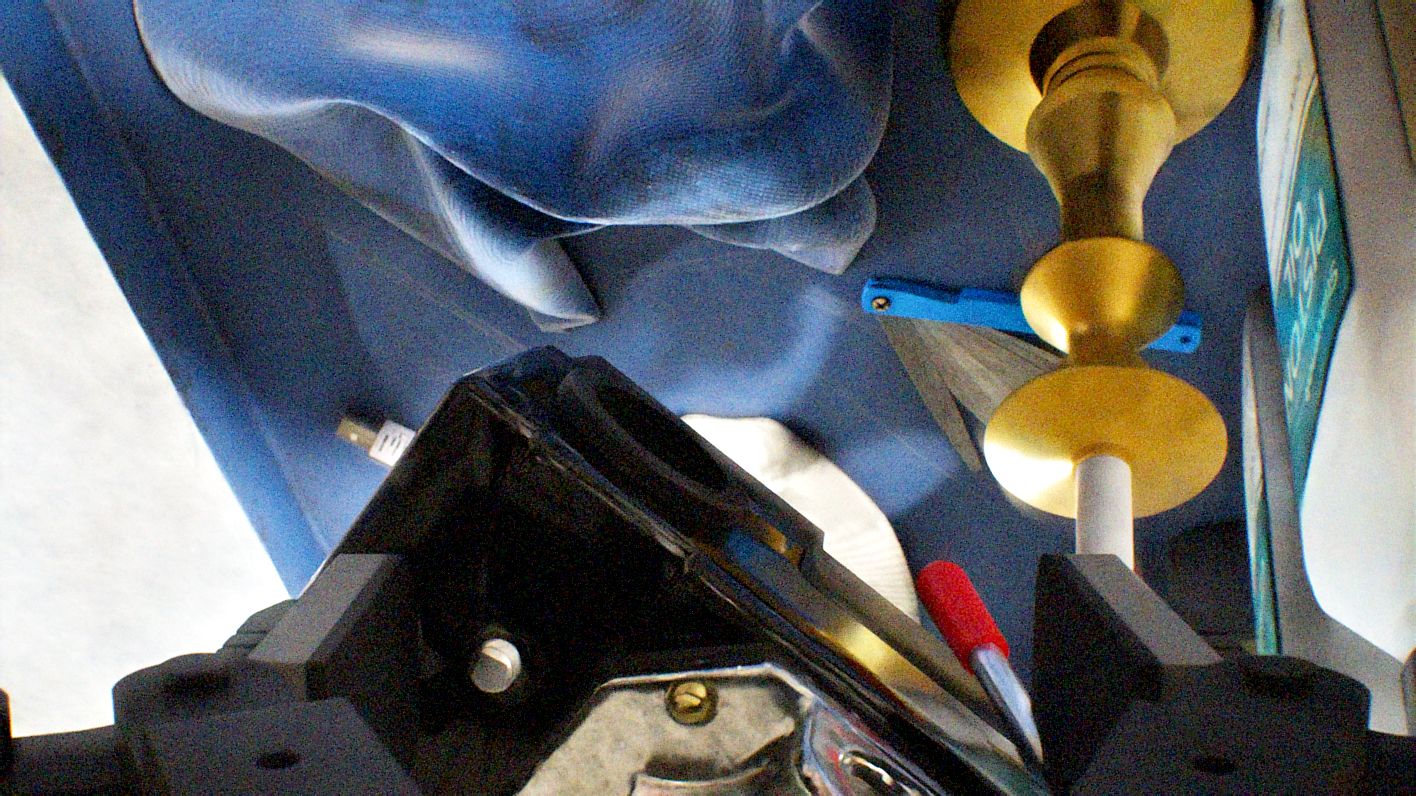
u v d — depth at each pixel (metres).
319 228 0.556
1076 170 0.381
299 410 0.640
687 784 0.149
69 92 0.514
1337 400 0.310
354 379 0.618
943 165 0.481
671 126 0.416
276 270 0.578
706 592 0.153
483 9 0.464
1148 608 0.131
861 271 0.521
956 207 0.493
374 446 0.620
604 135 0.435
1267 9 0.419
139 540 2.398
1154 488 0.335
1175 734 0.087
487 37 0.463
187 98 0.490
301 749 0.087
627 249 0.535
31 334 2.056
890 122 0.473
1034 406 0.325
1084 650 0.135
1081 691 0.136
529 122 0.446
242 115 0.492
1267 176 0.412
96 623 2.631
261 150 0.533
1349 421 0.301
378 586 0.141
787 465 0.598
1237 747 0.085
